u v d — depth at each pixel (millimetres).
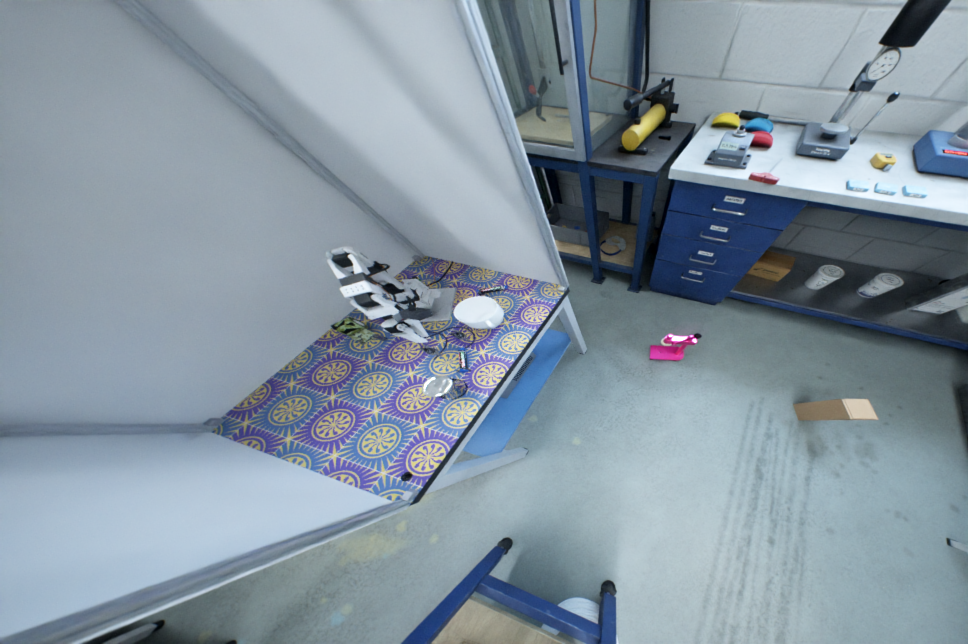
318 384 627
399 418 584
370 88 370
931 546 1002
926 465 1150
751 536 1018
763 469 1142
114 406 457
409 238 777
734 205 911
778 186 782
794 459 1163
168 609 911
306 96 411
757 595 929
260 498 401
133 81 367
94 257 391
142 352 460
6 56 301
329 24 309
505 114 343
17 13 298
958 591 935
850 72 871
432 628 574
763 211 899
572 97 740
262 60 375
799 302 1359
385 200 624
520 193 483
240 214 497
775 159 857
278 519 368
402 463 536
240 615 904
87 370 421
